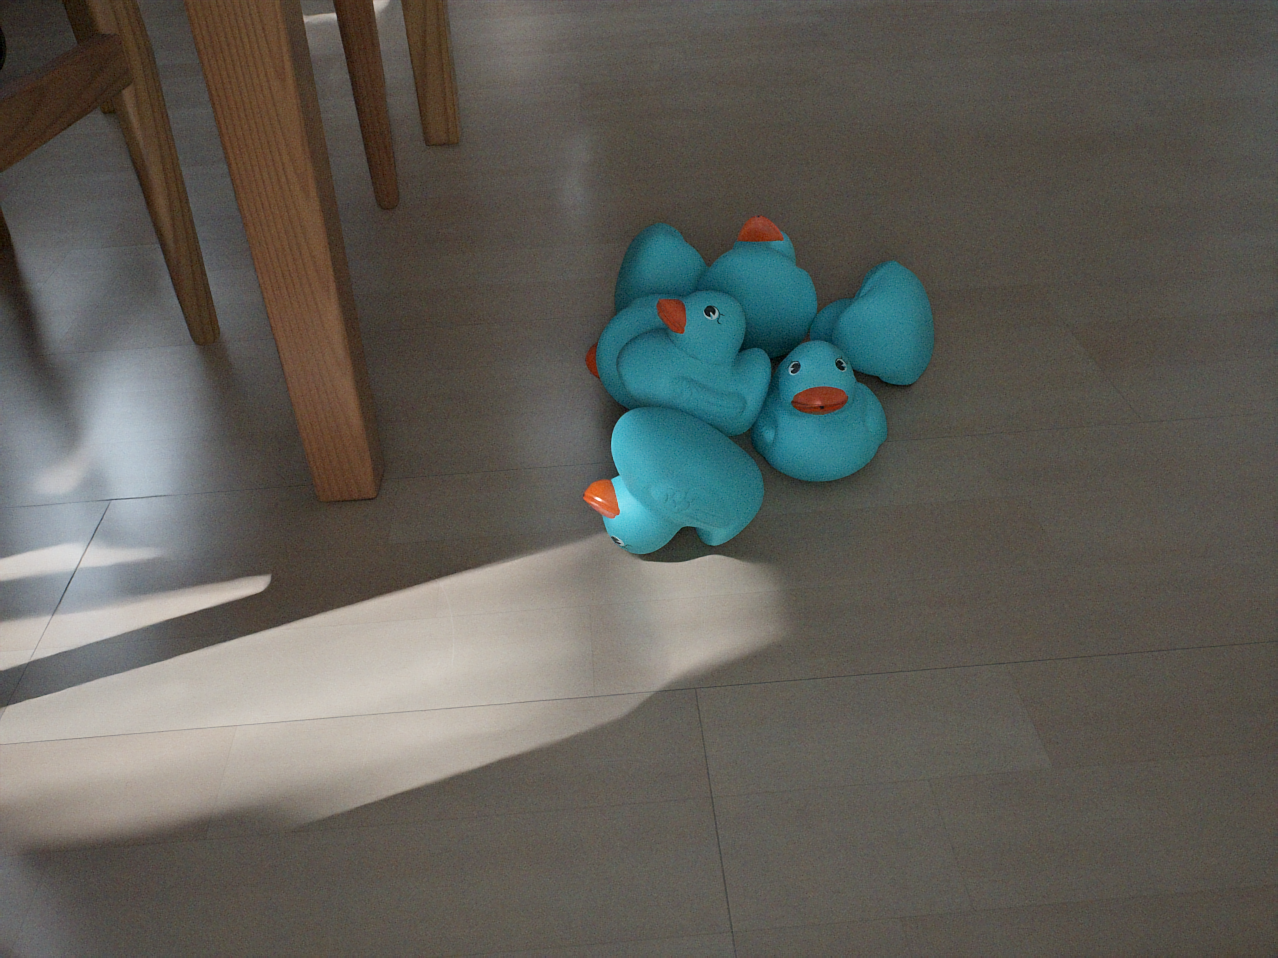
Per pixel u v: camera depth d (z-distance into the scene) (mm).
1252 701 527
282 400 784
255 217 580
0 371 835
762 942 440
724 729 528
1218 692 533
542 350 825
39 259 995
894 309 709
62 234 1038
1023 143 1116
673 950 439
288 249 591
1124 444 697
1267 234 926
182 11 1713
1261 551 612
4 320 902
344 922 455
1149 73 1273
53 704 560
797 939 441
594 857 475
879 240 950
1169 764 500
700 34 1484
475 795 503
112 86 716
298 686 562
